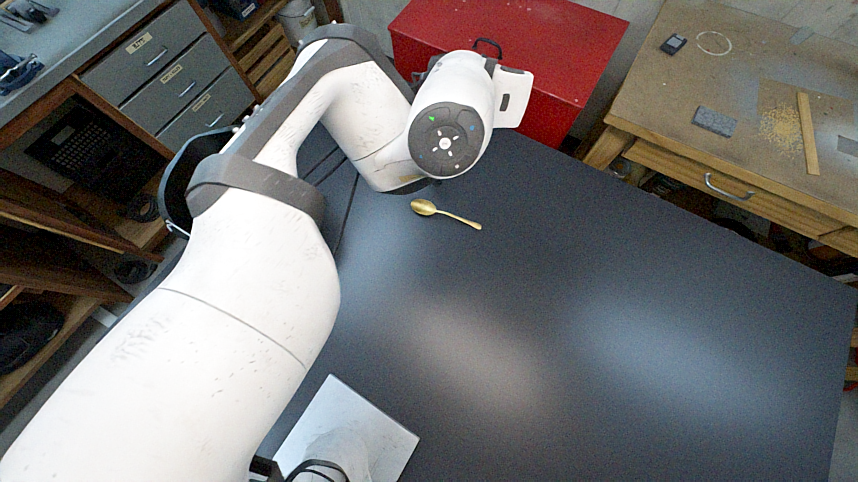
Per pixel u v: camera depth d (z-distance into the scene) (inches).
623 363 32.27
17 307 53.26
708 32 39.82
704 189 39.25
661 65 38.07
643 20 47.75
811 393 30.97
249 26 63.73
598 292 34.84
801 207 34.72
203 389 5.81
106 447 5.00
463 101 10.12
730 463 29.11
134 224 64.54
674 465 29.15
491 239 37.28
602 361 32.38
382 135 12.33
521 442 30.04
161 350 5.79
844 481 52.30
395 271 36.16
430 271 36.07
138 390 5.41
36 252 58.21
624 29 41.86
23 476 4.73
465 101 10.15
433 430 30.54
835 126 34.48
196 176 7.79
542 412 30.88
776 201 35.65
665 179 55.17
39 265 54.18
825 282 34.70
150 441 5.24
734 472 28.87
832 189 31.84
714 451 29.46
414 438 29.88
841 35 38.57
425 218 38.40
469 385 31.85
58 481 4.72
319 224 9.23
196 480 5.67
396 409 31.24
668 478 28.81
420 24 43.00
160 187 28.53
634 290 34.83
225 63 58.74
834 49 38.38
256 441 6.84
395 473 28.94
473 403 31.28
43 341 55.42
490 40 39.16
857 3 35.93
